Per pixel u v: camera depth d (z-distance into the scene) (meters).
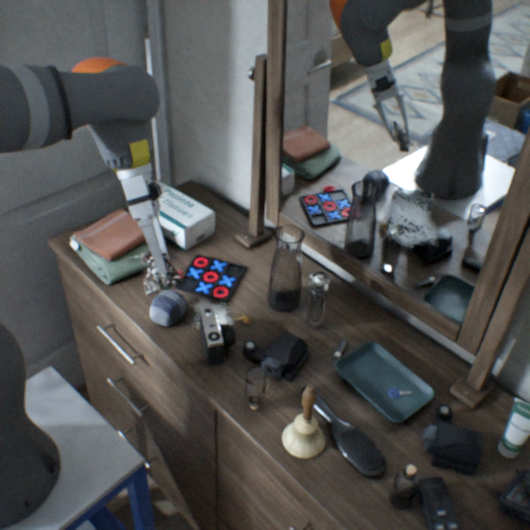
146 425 1.627
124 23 1.636
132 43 1.686
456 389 1.213
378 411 1.170
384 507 1.023
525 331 1.164
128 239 1.468
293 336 1.250
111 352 1.587
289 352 1.220
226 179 1.722
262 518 1.271
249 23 1.381
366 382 1.231
